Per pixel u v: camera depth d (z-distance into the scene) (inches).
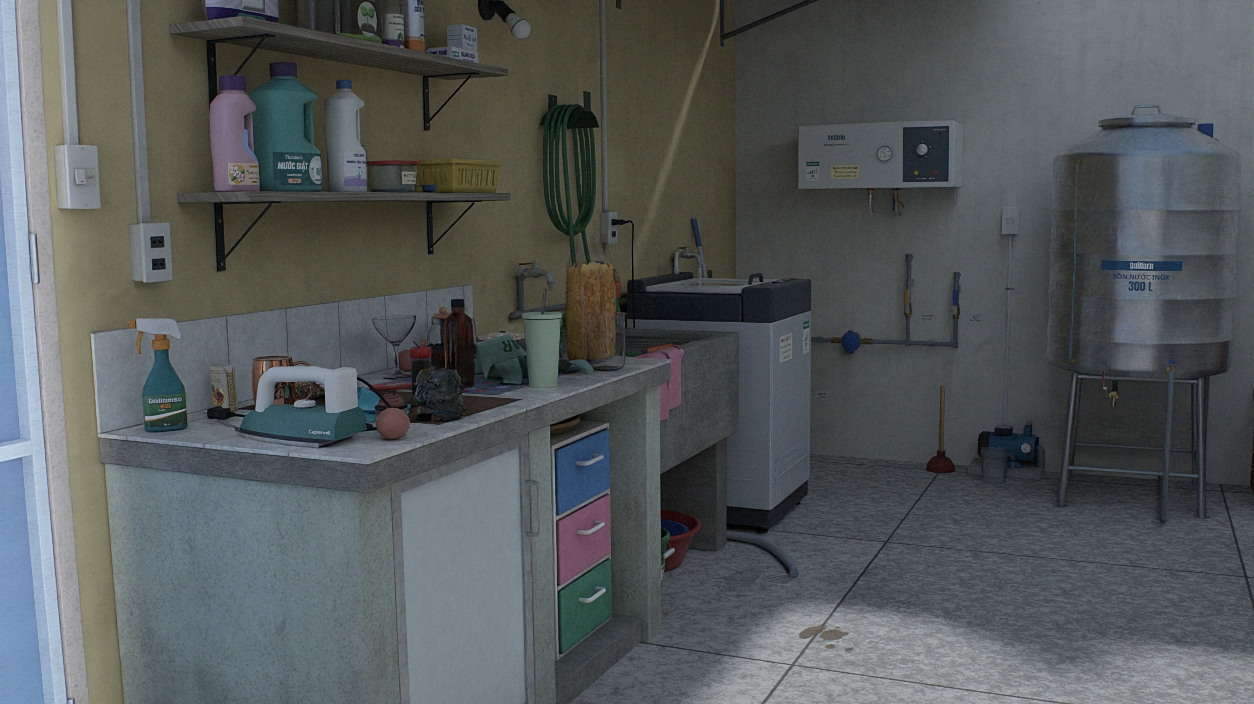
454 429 89.72
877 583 149.41
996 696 114.14
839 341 220.38
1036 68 202.59
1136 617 135.05
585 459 121.34
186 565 87.80
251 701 86.82
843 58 216.10
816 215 221.87
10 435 83.85
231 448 83.95
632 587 130.28
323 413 83.66
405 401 102.85
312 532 82.32
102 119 88.69
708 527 164.24
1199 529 170.96
